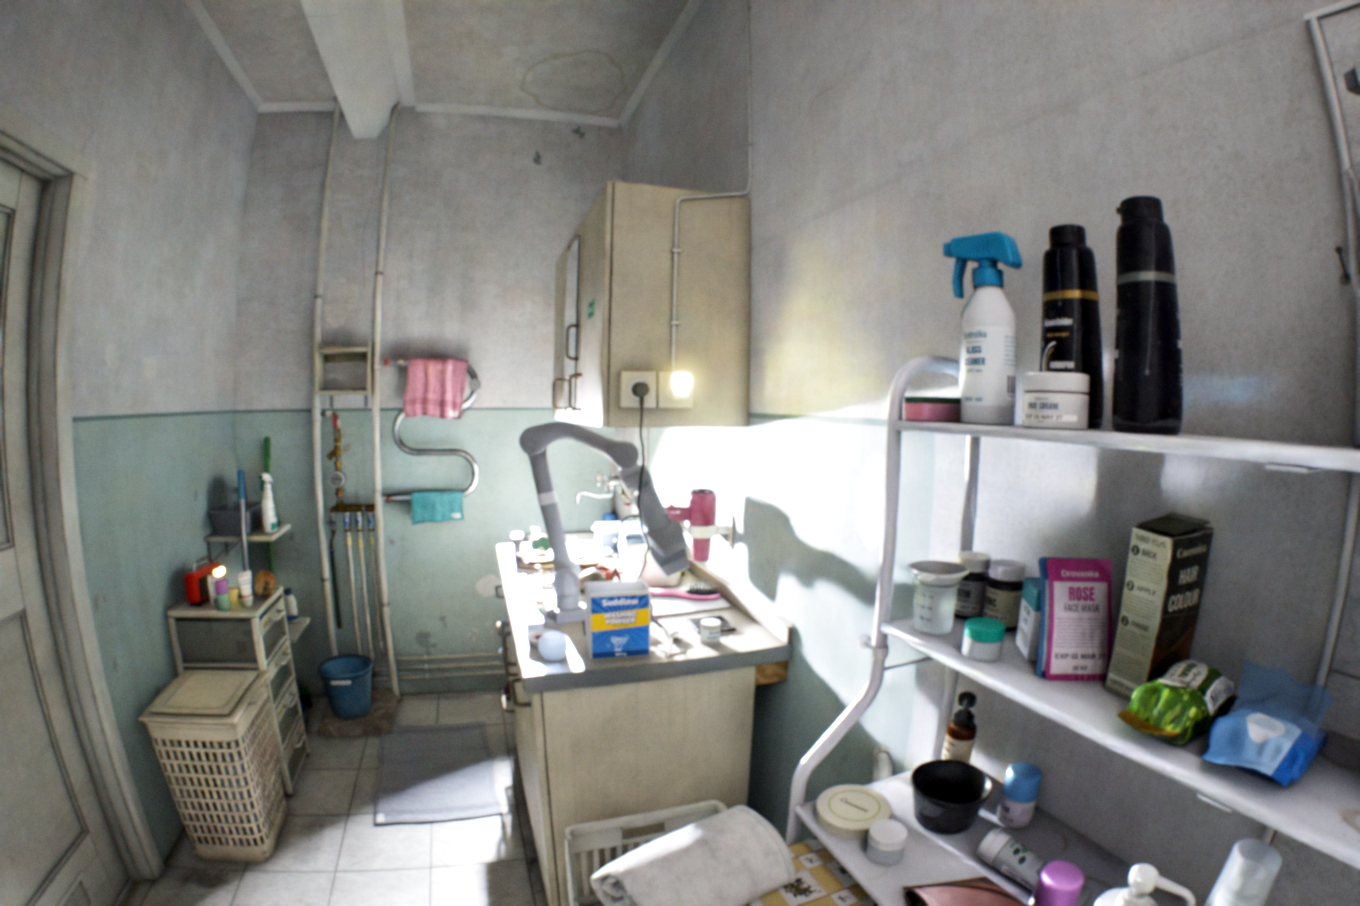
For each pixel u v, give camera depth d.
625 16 1.884
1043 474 0.702
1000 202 0.741
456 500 2.606
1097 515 0.622
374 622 2.605
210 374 2.051
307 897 1.295
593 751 1.204
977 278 0.595
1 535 0.912
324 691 2.537
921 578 0.645
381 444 2.565
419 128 2.480
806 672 1.266
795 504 1.319
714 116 1.700
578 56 2.158
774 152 1.358
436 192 2.542
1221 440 0.360
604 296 1.388
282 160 2.281
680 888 0.535
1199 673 0.396
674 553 1.444
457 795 1.913
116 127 1.159
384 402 2.556
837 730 0.719
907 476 0.964
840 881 0.611
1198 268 0.483
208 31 1.535
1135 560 0.467
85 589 1.144
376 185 2.446
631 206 1.387
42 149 0.860
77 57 0.902
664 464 2.208
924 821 0.633
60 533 1.075
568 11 1.838
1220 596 0.467
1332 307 0.352
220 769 1.460
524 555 1.906
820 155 1.170
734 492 1.628
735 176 1.574
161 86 1.345
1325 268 0.354
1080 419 0.484
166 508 1.672
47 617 1.048
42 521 1.045
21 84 0.739
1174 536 0.435
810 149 1.205
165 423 1.676
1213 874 0.412
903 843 0.578
